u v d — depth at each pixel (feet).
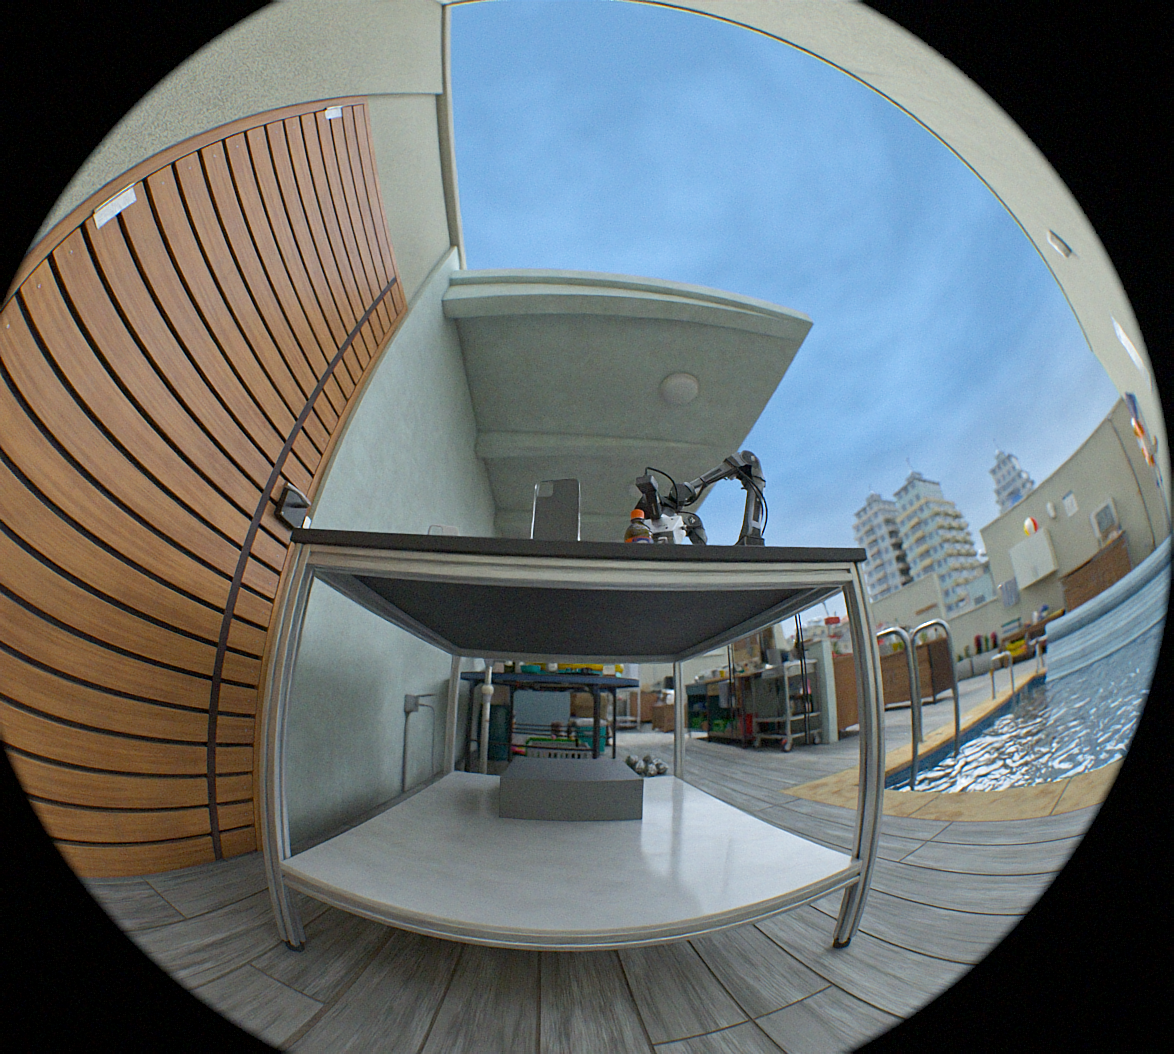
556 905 1.157
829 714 7.915
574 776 2.942
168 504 1.412
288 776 2.226
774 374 7.885
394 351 4.492
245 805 1.605
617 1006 0.661
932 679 8.154
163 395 1.237
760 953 0.901
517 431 10.420
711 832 2.047
